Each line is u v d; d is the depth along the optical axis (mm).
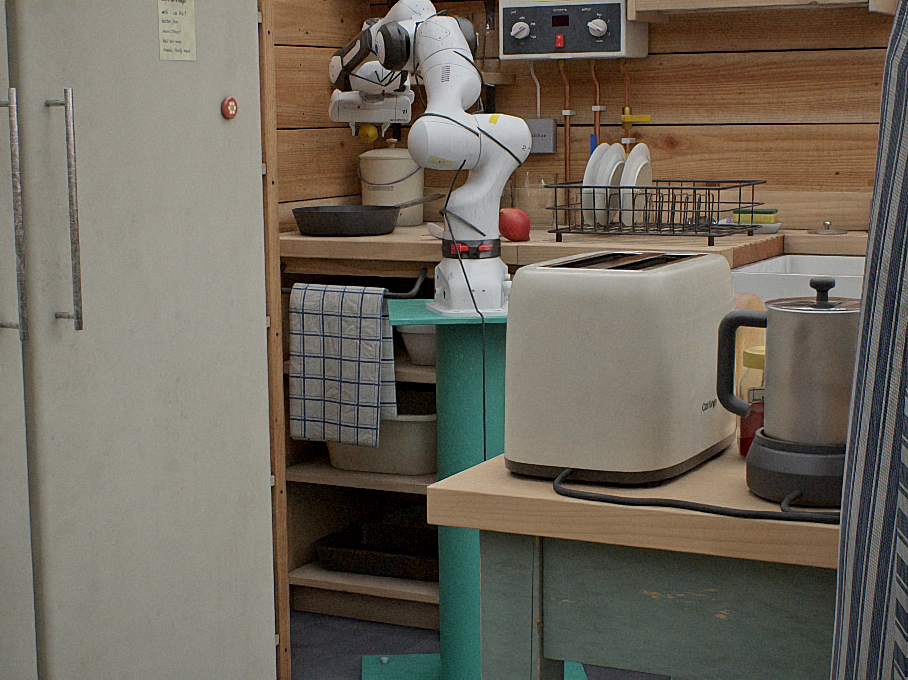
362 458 4049
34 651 2432
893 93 1105
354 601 4097
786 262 3861
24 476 2394
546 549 1533
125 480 2599
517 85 4326
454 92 3386
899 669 1058
